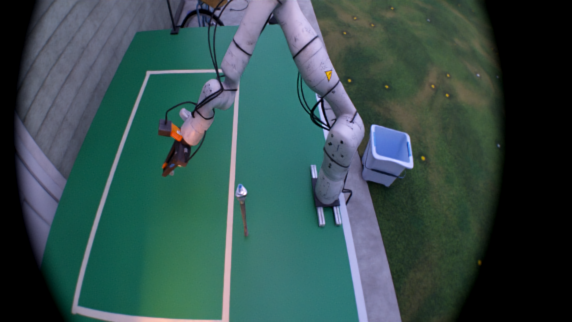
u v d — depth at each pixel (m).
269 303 0.719
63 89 1.236
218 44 1.507
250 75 1.332
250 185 0.950
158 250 0.808
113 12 1.757
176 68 1.377
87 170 0.990
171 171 0.827
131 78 1.338
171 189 0.943
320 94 0.673
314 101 1.211
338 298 0.720
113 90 1.284
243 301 0.722
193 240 0.830
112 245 0.812
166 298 0.723
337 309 0.702
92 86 1.508
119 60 1.856
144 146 1.064
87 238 0.821
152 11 2.505
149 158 1.027
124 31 1.924
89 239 0.819
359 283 0.744
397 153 1.835
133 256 0.794
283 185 0.948
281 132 1.100
